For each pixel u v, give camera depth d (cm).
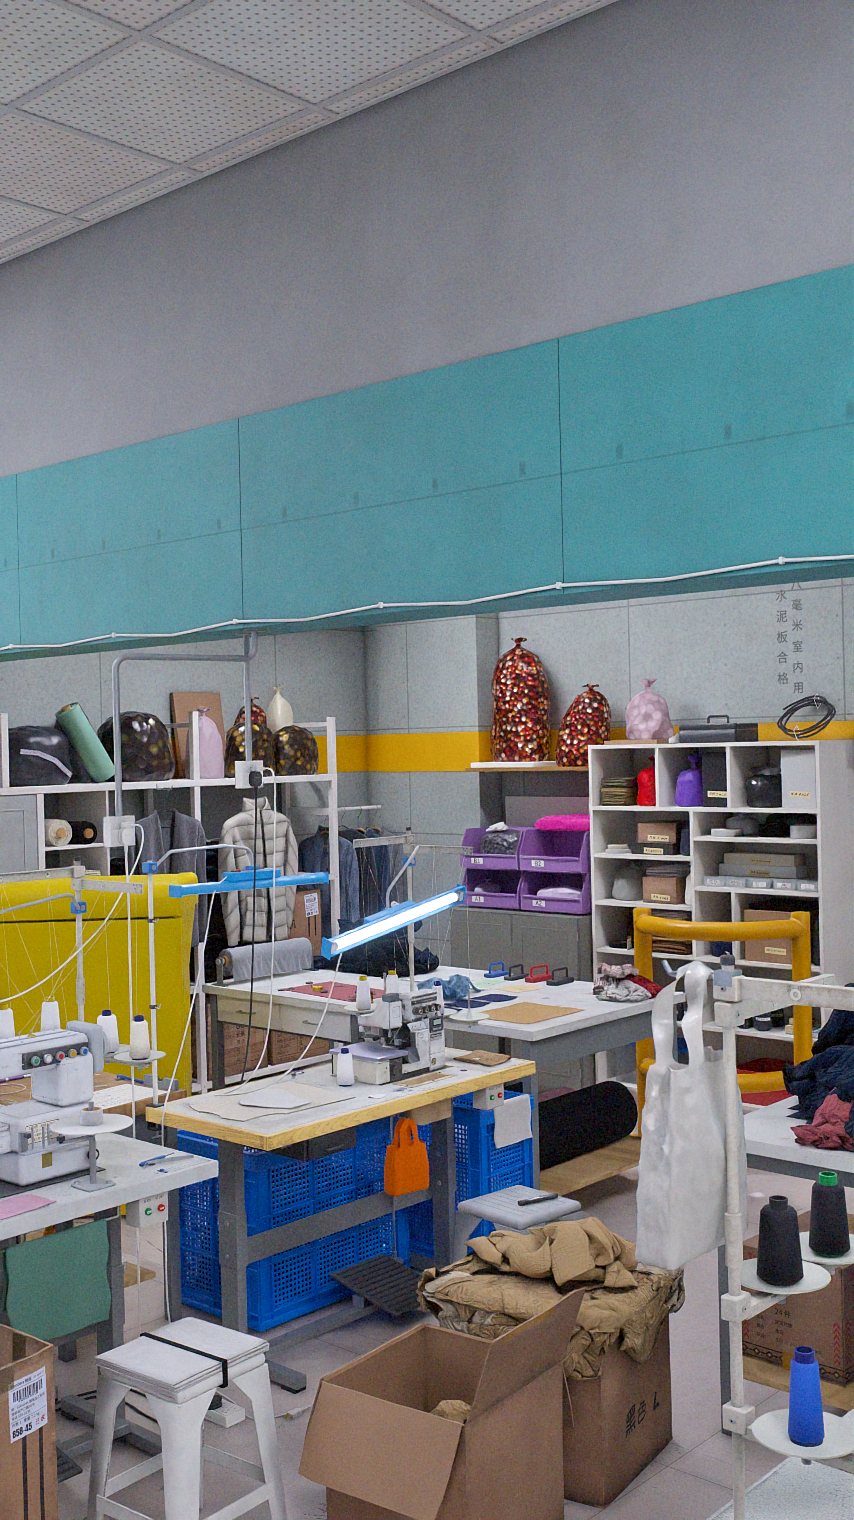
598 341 364.4
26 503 532.4
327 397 428.3
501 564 386.3
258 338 448.9
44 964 586.2
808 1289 202.5
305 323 435.0
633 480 358.4
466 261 393.3
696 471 346.6
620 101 359.7
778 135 331.7
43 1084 382.6
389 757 878.9
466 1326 369.4
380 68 393.9
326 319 429.1
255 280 449.3
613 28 360.7
